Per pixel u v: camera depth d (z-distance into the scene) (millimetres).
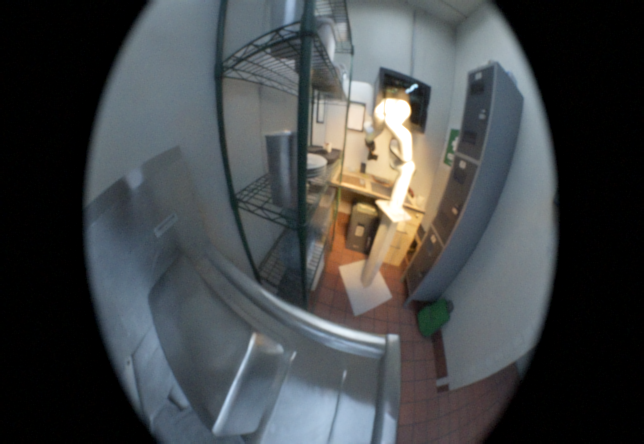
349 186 1122
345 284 1219
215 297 131
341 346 172
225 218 397
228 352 86
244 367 82
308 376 142
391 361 139
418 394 397
